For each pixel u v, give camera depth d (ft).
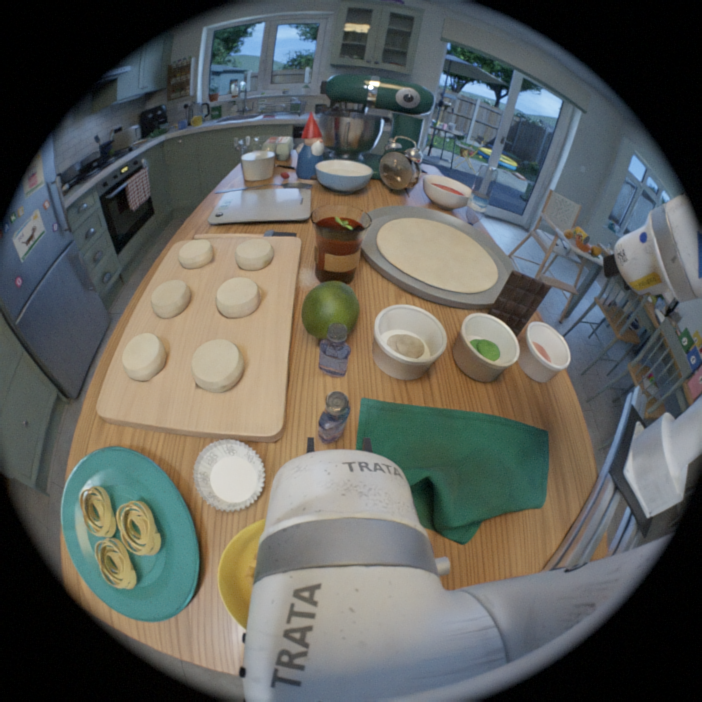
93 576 0.429
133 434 0.869
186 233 1.684
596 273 5.267
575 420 1.139
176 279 1.300
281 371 1.059
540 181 8.250
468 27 3.347
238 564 0.634
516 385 1.230
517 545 0.779
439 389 1.171
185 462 0.857
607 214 8.039
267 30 3.919
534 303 1.192
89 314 3.811
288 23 3.822
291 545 0.275
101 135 3.694
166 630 0.439
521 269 7.713
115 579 0.454
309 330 1.150
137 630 0.383
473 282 1.602
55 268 2.618
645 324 3.710
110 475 0.712
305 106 5.870
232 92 5.509
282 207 1.853
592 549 0.617
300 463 0.456
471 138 23.891
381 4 2.736
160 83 4.083
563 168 7.033
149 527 0.609
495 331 1.287
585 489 0.911
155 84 3.898
